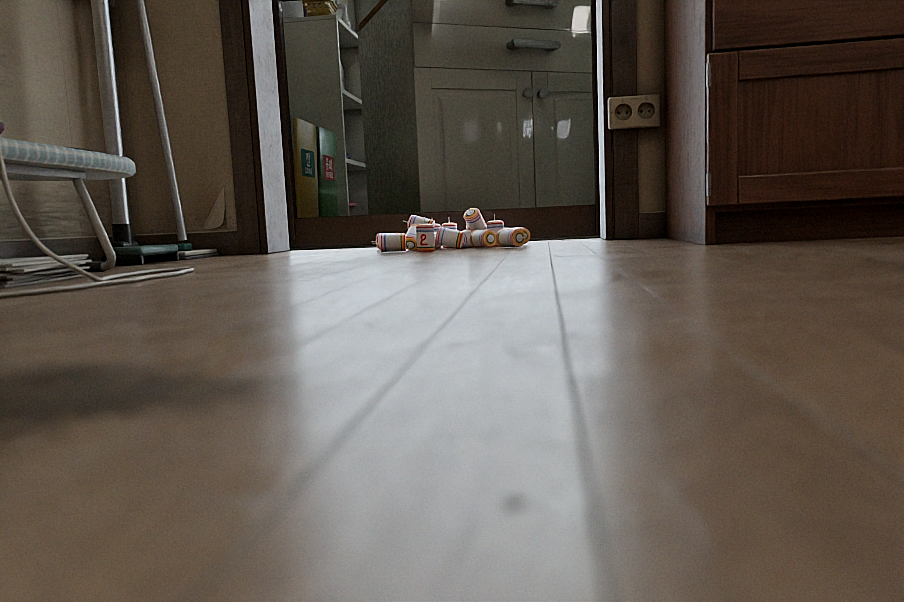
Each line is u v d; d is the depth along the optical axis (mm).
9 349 448
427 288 727
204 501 182
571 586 132
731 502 167
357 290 740
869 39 1256
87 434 249
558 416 244
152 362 381
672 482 181
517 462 200
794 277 673
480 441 220
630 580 134
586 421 237
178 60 1871
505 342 393
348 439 229
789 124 1279
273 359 373
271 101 1948
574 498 173
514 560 143
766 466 189
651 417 238
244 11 1823
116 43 1885
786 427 221
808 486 175
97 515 177
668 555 143
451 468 198
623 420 236
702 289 608
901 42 1237
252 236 1894
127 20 1875
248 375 335
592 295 600
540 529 157
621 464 195
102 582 143
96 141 1795
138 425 257
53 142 1639
